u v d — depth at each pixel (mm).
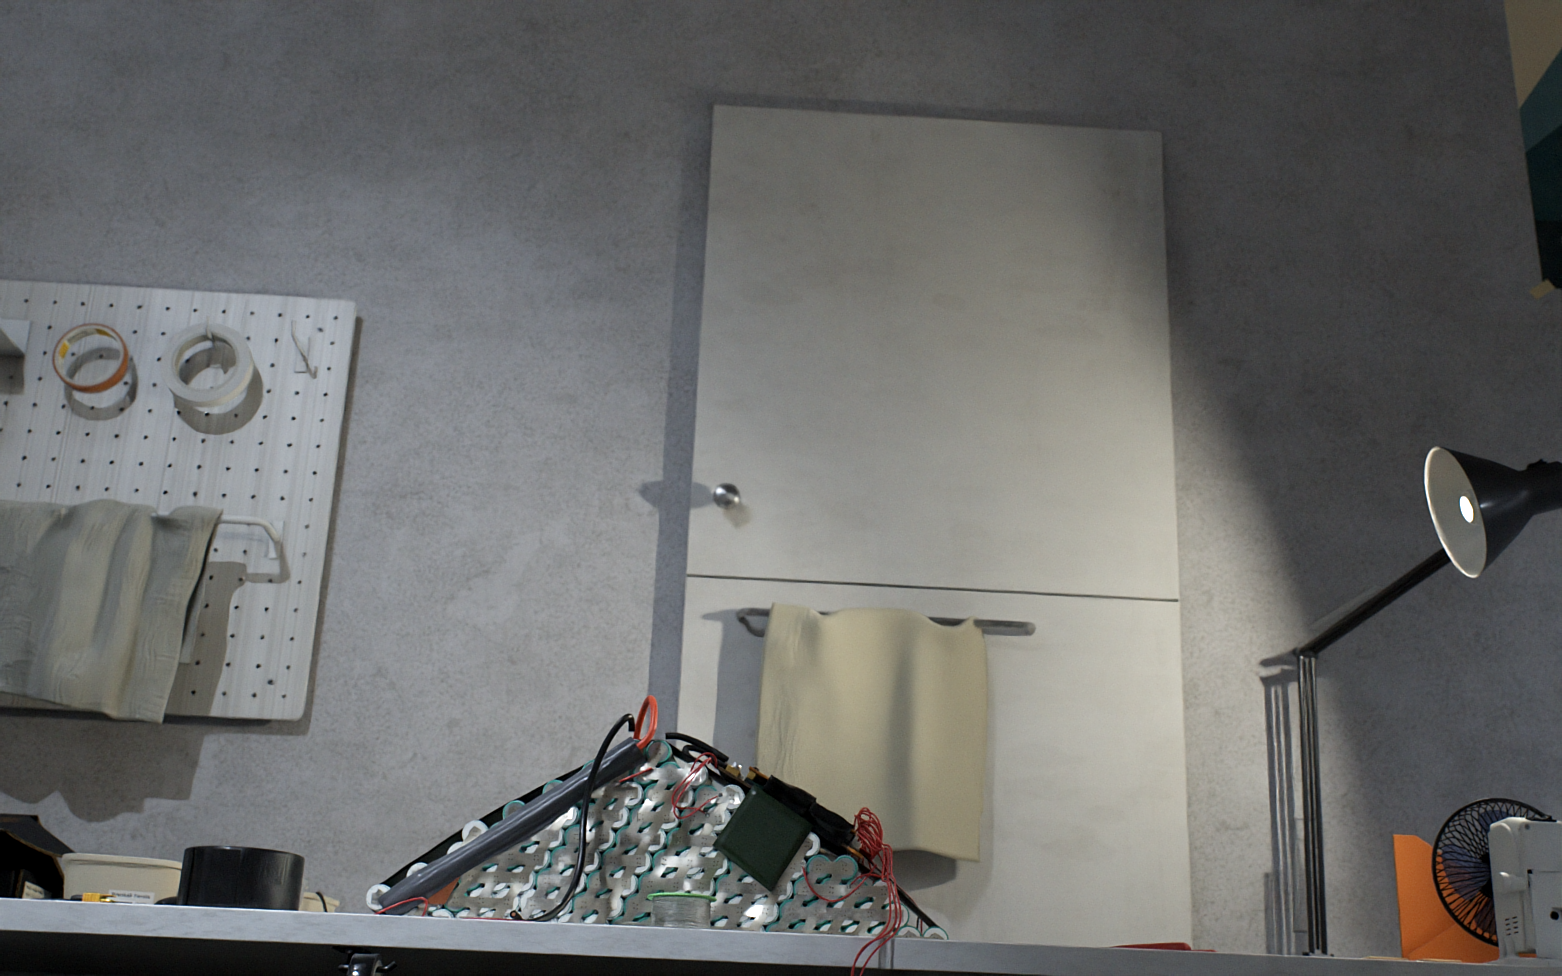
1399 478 2331
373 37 2477
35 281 2327
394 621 2198
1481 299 2427
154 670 2075
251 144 2411
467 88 2457
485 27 2491
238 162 2401
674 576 2236
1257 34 2553
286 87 2443
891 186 2414
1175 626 2224
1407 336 2402
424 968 1573
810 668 2139
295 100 2437
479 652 2190
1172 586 2242
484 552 2234
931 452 2286
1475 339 2406
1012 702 2181
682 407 2313
